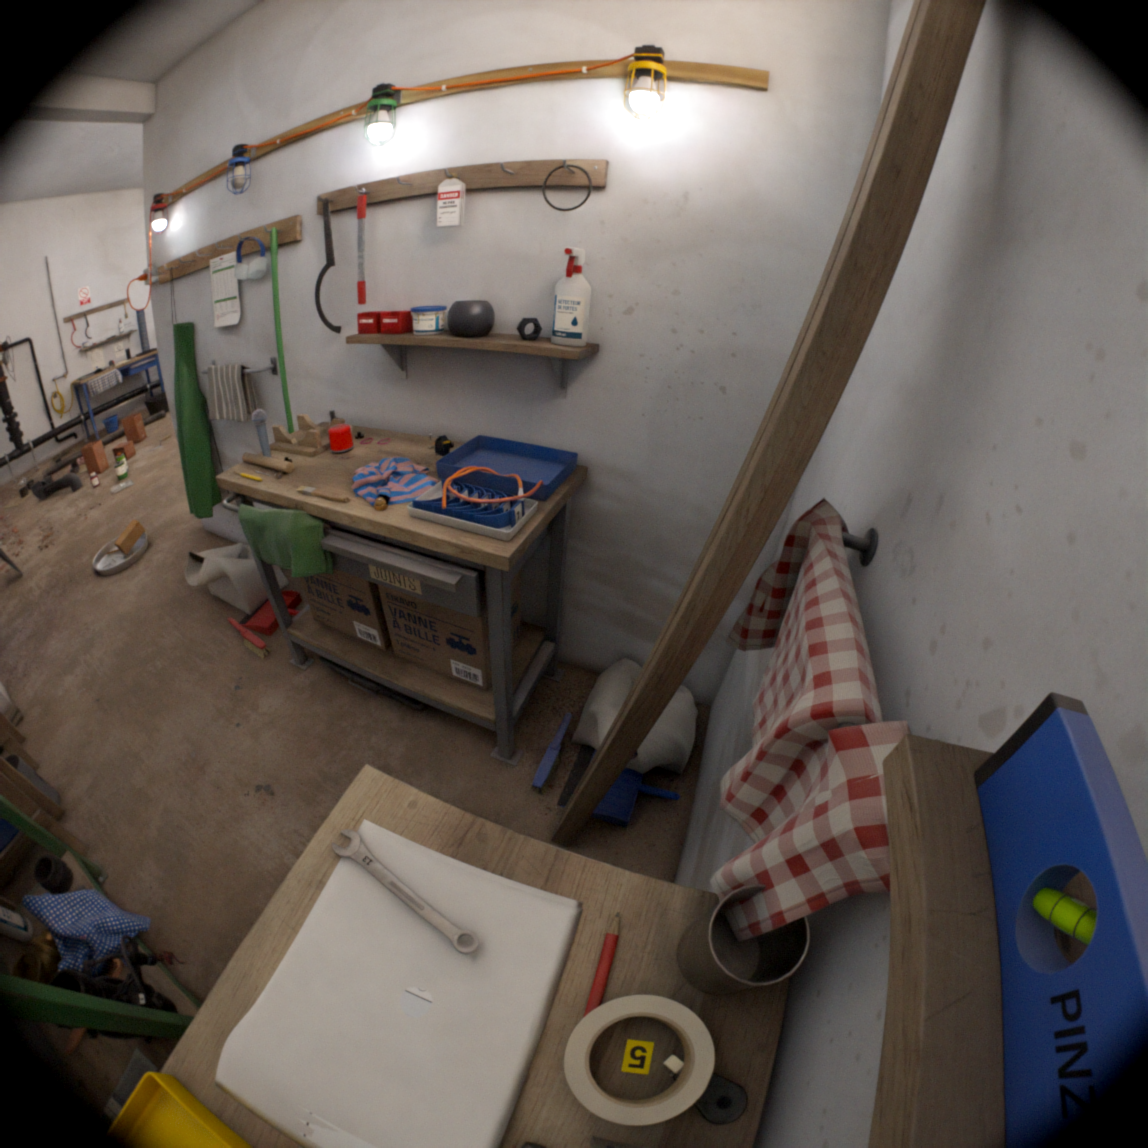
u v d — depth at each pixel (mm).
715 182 749
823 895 252
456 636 1245
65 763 928
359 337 1069
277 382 1425
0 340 2005
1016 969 67
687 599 596
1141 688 104
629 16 525
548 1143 173
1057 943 73
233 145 867
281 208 1008
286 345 1320
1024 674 199
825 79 511
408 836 384
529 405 1209
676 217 824
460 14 566
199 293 1281
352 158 878
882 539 493
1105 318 131
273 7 520
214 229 1092
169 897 769
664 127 698
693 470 1169
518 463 1208
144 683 1319
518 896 352
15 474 2730
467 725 1467
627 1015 250
